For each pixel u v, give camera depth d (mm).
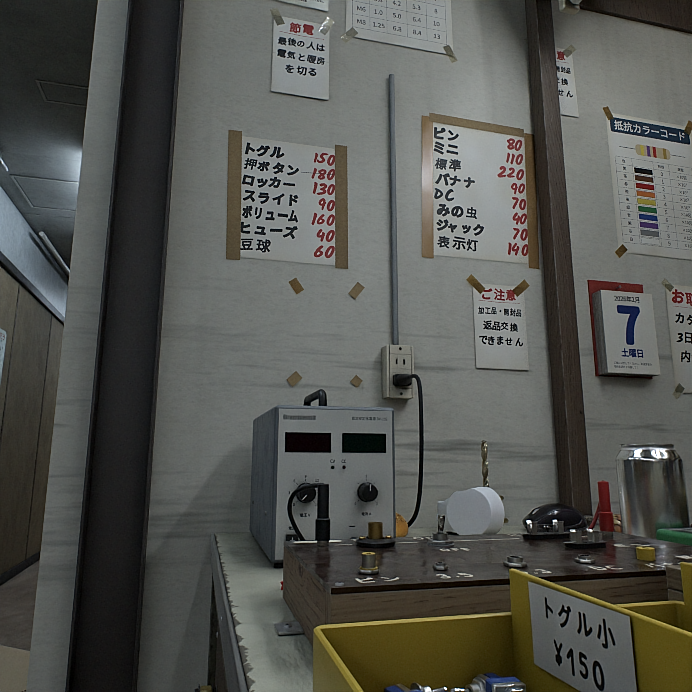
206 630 773
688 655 171
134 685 716
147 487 764
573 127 1102
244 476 824
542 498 935
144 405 805
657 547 420
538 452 949
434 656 254
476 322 965
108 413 792
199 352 842
